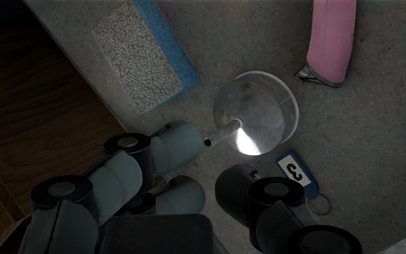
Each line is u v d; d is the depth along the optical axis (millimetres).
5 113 878
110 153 160
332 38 483
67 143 901
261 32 560
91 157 906
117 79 675
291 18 540
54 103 945
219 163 612
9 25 1018
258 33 562
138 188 157
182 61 597
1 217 776
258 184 172
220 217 622
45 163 852
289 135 559
